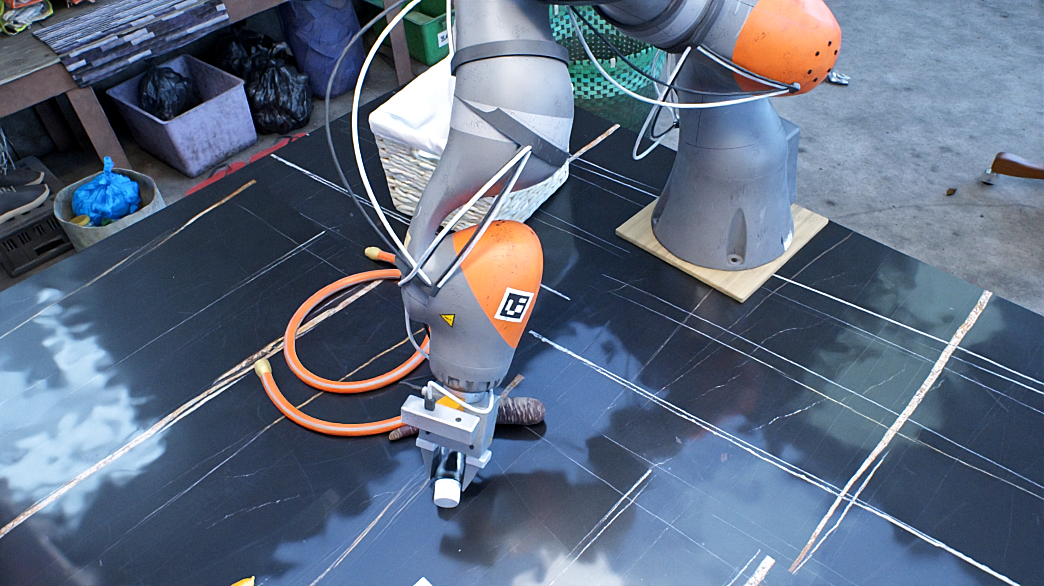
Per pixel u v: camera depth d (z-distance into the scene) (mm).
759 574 937
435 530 1003
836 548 954
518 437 1098
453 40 919
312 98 3356
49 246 2740
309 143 1664
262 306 1317
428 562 973
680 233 1303
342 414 1145
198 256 1420
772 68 1027
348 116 1732
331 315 1292
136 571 988
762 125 1202
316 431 1126
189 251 1432
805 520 983
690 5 930
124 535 1025
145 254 1433
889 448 1049
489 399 989
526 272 888
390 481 1059
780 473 1032
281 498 1051
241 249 1427
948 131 2906
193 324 1296
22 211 2596
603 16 941
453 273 881
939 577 921
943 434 1060
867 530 968
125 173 2594
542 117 830
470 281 876
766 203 1246
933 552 943
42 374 1237
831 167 2793
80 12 2577
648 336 1217
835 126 2973
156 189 2517
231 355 1242
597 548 973
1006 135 2867
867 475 1022
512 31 835
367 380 1167
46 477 1097
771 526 980
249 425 1141
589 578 946
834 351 1174
